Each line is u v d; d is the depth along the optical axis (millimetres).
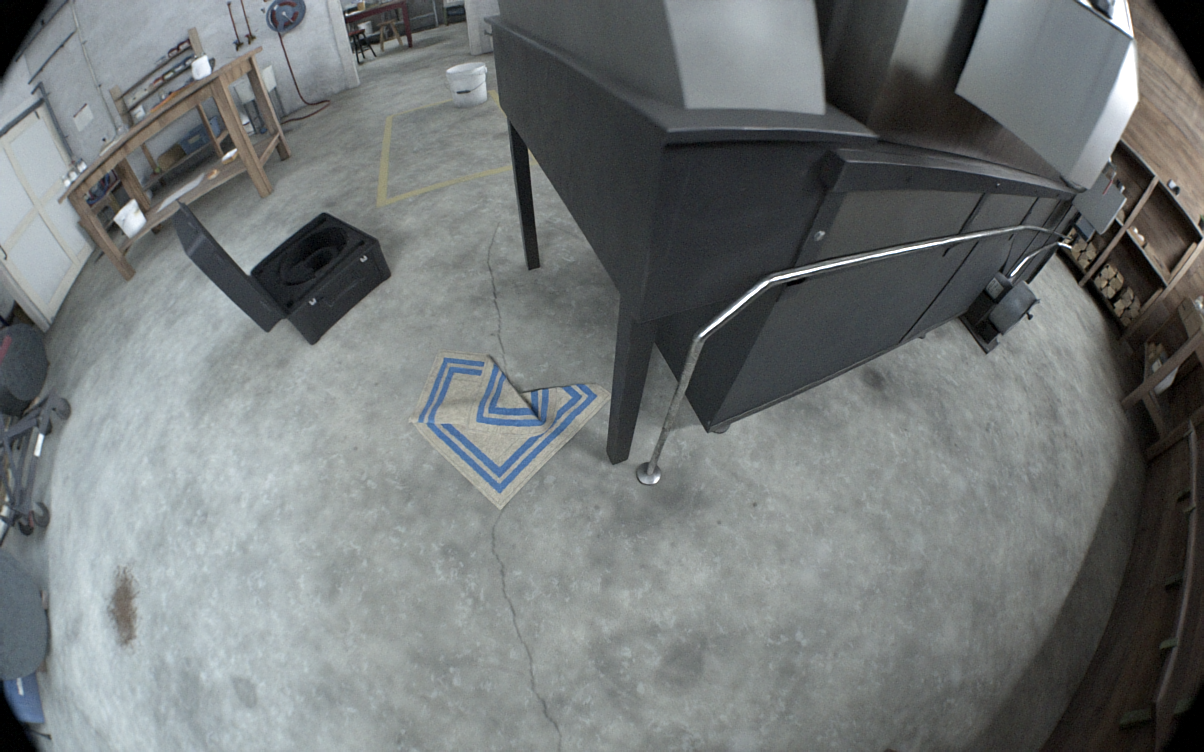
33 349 803
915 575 755
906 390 1054
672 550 819
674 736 601
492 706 627
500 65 690
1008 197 546
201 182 1526
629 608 751
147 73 1297
